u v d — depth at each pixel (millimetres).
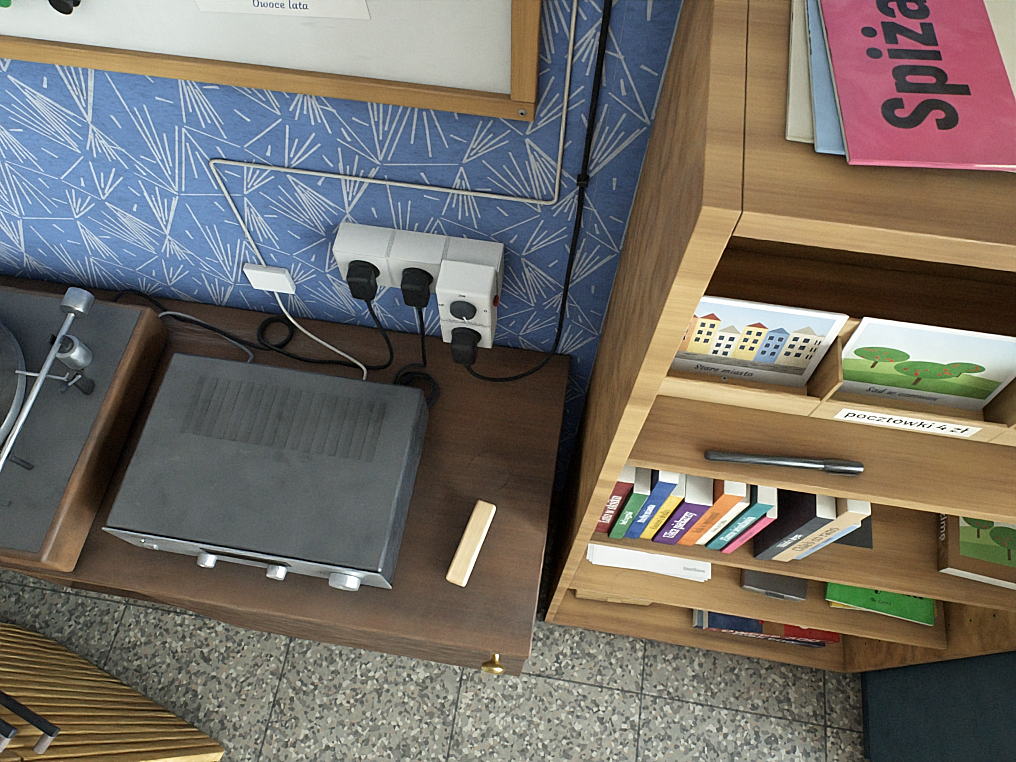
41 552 875
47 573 949
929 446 669
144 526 868
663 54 591
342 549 855
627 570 1301
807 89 351
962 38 354
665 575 1297
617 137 680
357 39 611
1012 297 736
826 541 859
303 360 1068
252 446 910
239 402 936
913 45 352
